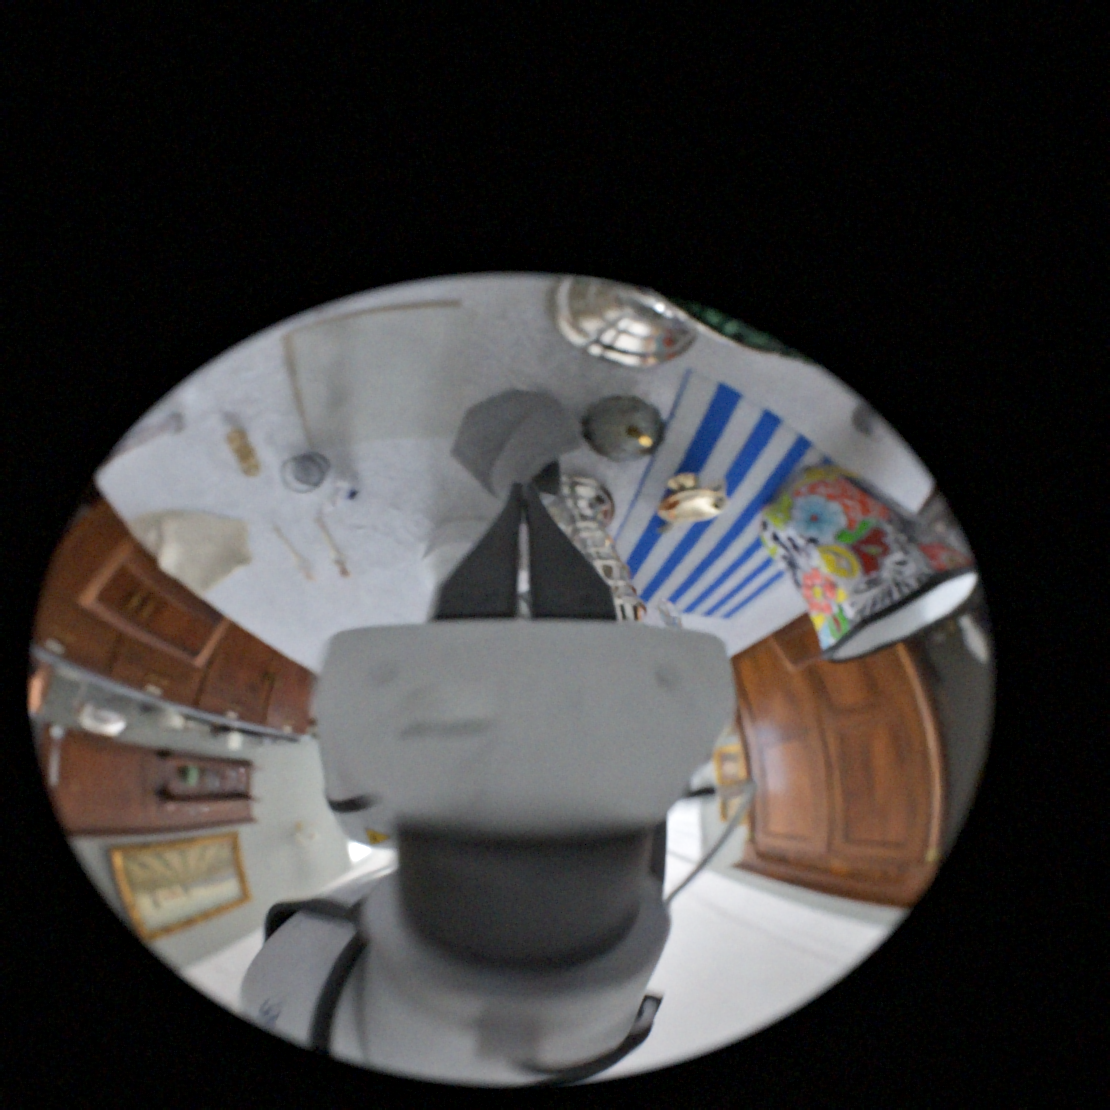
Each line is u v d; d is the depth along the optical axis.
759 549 0.274
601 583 0.062
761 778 1.342
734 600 0.433
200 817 0.804
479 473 0.210
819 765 0.867
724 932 0.940
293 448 0.119
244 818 1.226
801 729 1.067
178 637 0.651
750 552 0.288
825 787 0.774
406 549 0.322
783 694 1.255
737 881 1.493
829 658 0.170
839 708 0.793
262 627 0.452
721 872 1.786
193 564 0.204
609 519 0.267
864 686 0.624
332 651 0.052
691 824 2.624
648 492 0.223
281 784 1.855
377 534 0.284
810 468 0.091
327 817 2.469
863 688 0.630
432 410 0.122
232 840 0.994
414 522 0.274
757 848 1.134
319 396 0.069
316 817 2.255
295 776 2.105
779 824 1.039
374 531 0.277
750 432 0.093
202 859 0.629
